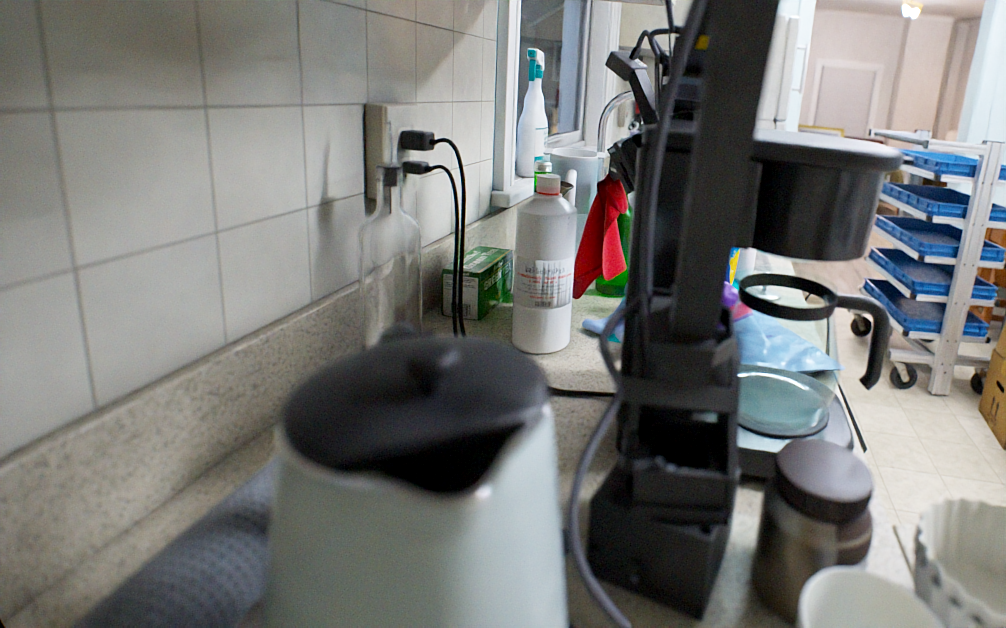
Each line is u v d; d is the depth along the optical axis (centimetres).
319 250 61.8
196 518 44.4
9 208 34.2
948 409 252.6
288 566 22.5
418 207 81.7
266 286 54.9
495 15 100.4
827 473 40.9
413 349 25.3
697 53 59.0
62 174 36.8
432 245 86.2
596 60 197.1
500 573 24.1
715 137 31.4
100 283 39.9
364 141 67.5
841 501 38.2
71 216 37.6
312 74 57.7
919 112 864.6
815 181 49.9
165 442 44.9
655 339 40.4
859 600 34.9
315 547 21.8
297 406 24.1
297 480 22.1
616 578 41.9
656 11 203.2
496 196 108.2
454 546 22.3
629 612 40.1
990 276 342.8
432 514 20.7
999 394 235.1
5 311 34.5
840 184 50.1
